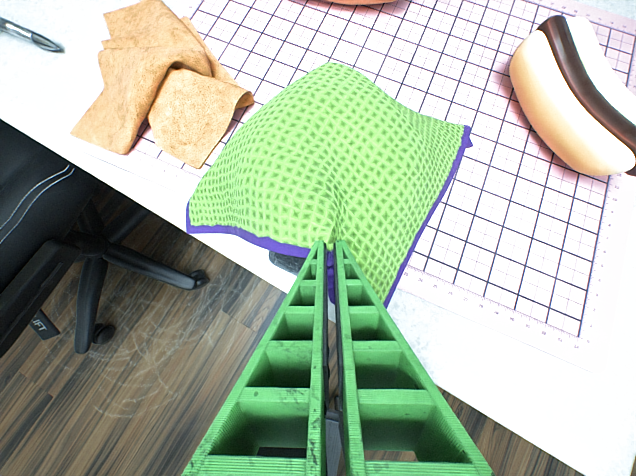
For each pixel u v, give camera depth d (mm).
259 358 62
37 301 422
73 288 906
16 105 239
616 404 186
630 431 182
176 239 947
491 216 214
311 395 53
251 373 58
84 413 821
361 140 146
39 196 402
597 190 220
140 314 888
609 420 184
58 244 410
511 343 195
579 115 191
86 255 798
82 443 802
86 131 227
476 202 217
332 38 254
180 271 834
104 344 866
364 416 55
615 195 219
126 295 902
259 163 132
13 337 417
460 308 198
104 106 232
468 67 247
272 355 65
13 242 389
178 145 221
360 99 149
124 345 866
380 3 252
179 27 238
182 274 824
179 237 948
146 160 224
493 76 245
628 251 211
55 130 233
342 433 621
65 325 879
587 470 177
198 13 260
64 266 433
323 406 59
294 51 250
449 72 245
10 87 243
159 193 220
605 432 182
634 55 251
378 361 65
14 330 412
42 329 524
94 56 251
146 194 220
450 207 216
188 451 799
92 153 225
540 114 209
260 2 263
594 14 262
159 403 828
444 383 189
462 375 190
